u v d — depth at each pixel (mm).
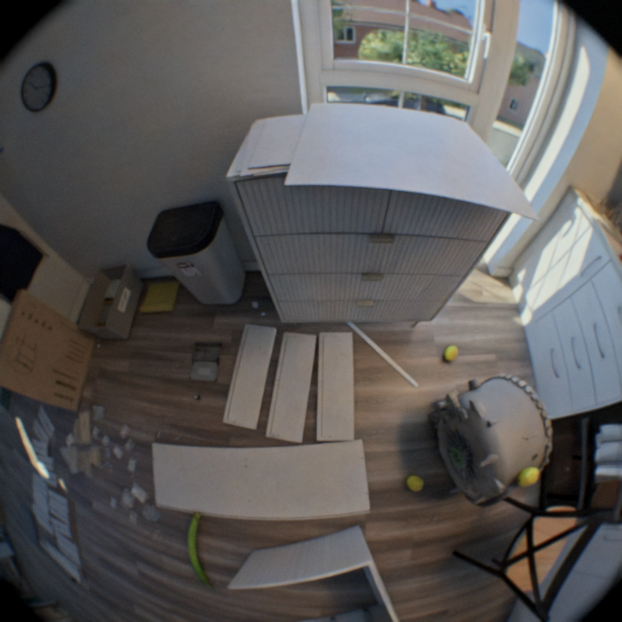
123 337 1428
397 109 636
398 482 1028
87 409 1243
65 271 1414
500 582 584
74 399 1212
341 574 815
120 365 1381
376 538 902
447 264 789
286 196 574
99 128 587
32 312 897
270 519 969
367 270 857
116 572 693
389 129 546
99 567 674
